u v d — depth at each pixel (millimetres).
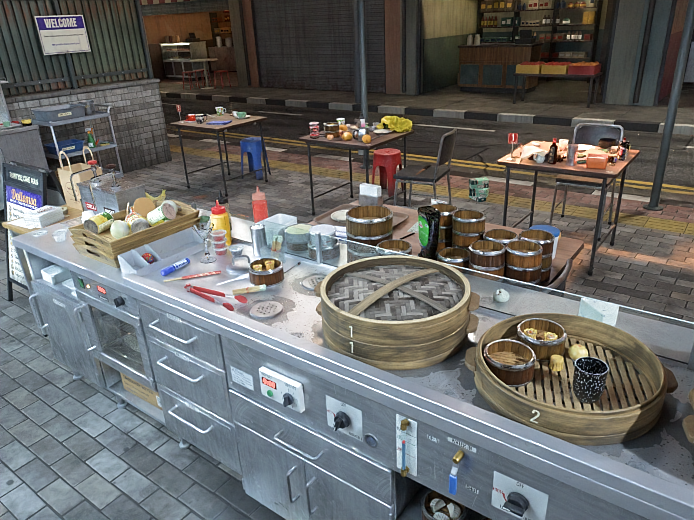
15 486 2295
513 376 1367
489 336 1511
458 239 2156
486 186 5366
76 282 2373
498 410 1310
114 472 2339
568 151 3657
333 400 1566
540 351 1464
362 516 1672
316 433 1670
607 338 1511
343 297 1619
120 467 2364
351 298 1606
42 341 3355
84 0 6360
